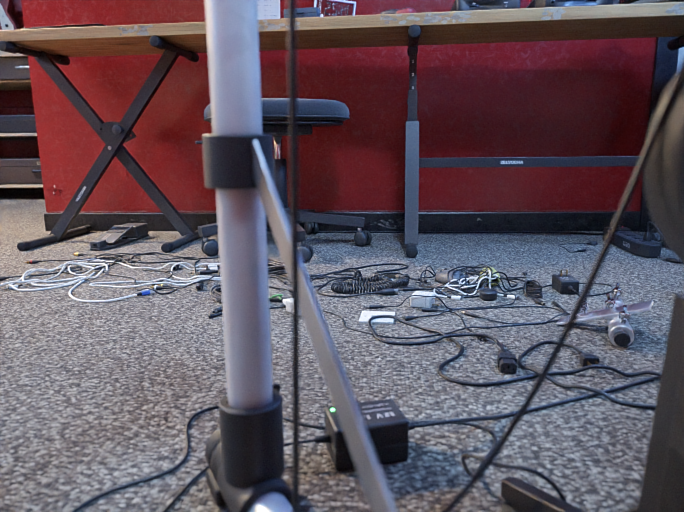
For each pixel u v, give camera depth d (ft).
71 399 2.464
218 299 3.930
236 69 1.317
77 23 6.793
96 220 7.251
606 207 6.806
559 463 1.935
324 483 1.836
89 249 6.018
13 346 3.124
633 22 5.081
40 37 5.617
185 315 3.657
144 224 6.722
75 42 5.761
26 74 10.882
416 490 1.794
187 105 6.901
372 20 5.164
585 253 5.523
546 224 6.871
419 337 3.184
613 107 6.571
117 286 4.378
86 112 6.244
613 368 2.635
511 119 6.675
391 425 1.913
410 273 4.760
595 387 2.527
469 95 6.653
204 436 2.140
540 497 1.528
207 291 4.248
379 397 2.451
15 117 11.296
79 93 6.268
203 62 6.785
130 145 7.049
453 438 2.106
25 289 4.303
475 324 3.415
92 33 5.538
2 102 12.846
